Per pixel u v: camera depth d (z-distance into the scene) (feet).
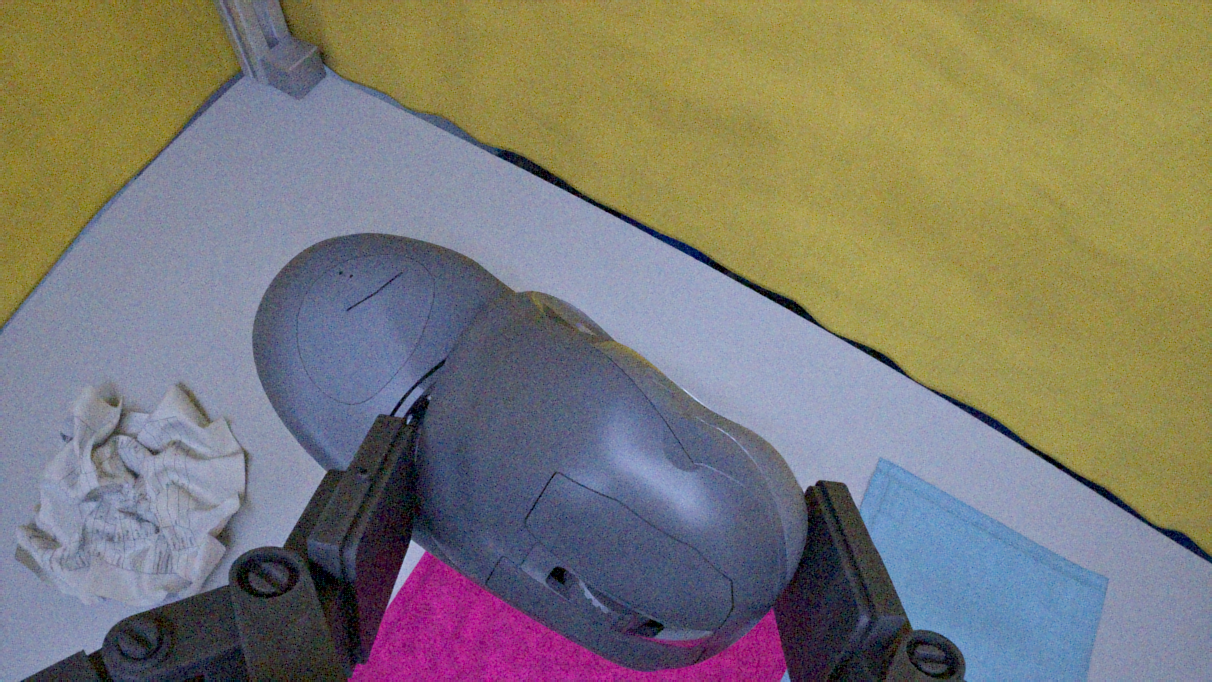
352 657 0.340
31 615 1.113
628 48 1.192
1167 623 1.221
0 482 1.231
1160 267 0.878
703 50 1.109
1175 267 0.860
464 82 1.545
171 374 1.387
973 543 1.295
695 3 1.035
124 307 1.454
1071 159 0.853
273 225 1.574
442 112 1.724
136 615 0.258
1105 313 1.019
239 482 1.272
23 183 1.302
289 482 1.302
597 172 1.548
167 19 1.471
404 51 1.559
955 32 0.825
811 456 1.386
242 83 1.795
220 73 1.756
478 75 1.493
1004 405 1.384
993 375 1.322
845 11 0.897
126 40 1.376
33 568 1.108
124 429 1.307
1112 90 0.733
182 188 1.617
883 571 0.345
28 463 1.259
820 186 1.214
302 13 1.669
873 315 1.402
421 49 1.541
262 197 1.611
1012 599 1.240
